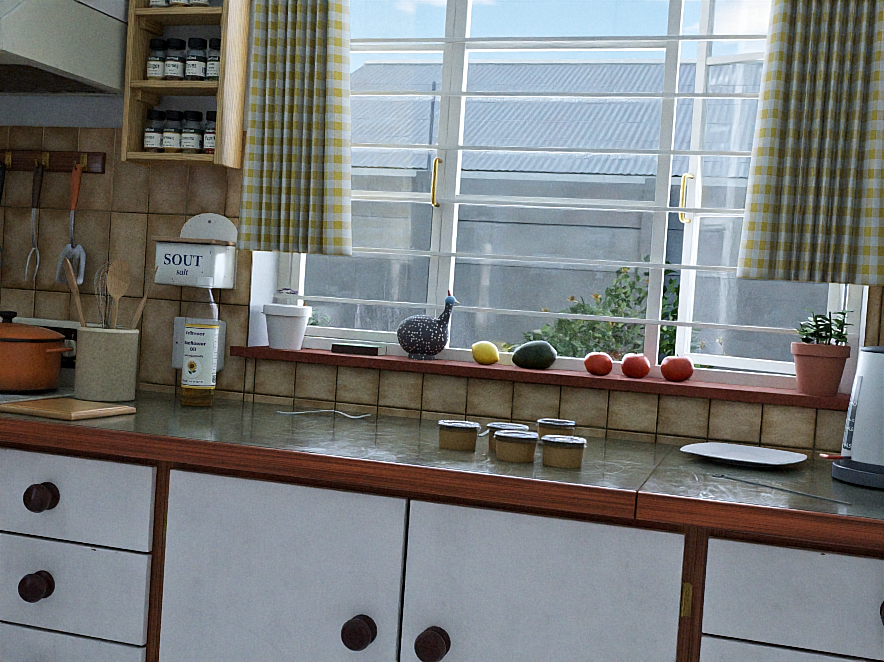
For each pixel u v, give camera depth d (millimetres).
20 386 2254
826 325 2127
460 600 1681
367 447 1828
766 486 1691
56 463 1902
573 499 1595
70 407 1992
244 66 2398
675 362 2190
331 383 2360
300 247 2307
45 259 2579
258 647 1787
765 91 2013
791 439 2073
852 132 1964
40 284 2584
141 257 2500
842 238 1985
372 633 1720
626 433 2168
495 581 1664
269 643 1781
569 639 1630
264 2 2302
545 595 1640
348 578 1737
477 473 1640
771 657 1542
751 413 2095
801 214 2030
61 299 2567
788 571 1534
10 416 1922
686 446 1992
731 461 1884
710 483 1686
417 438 1982
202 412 2158
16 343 2244
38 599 1876
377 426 2118
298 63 2279
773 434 2083
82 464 1886
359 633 1687
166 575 1838
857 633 1507
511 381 2239
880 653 1499
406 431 2071
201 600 1818
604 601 1613
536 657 1645
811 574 1525
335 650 1745
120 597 1866
